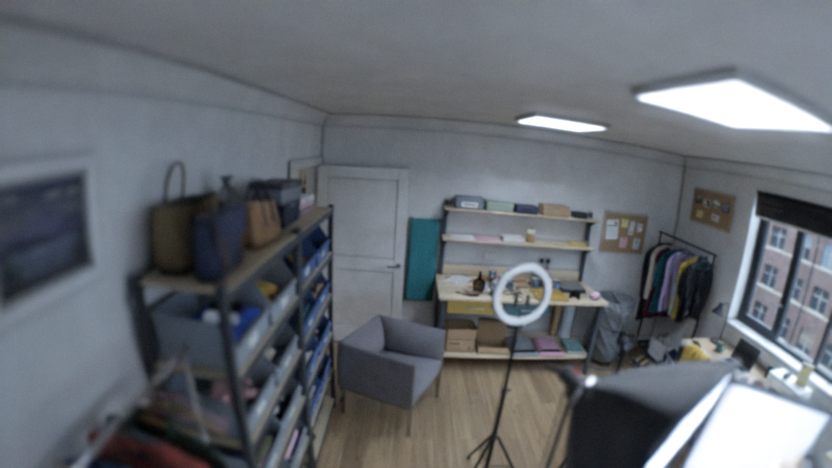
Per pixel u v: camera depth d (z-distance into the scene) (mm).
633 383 1048
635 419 889
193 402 1154
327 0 730
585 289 4163
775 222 2608
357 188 4070
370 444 2885
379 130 4043
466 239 4101
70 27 593
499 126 3947
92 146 910
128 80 997
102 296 1017
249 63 1355
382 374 2946
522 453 2836
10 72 509
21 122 599
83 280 907
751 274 3052
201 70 1345
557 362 4307
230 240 1294
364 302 4397
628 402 938
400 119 3960
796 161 1825
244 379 1314
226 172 1946
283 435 1822
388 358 2907
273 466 1631
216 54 1155
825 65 442
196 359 1279
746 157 2512
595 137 3940
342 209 4133
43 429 673
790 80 614
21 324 649
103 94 911
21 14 422
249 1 696
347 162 4129
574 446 1167
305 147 3478
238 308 1482
